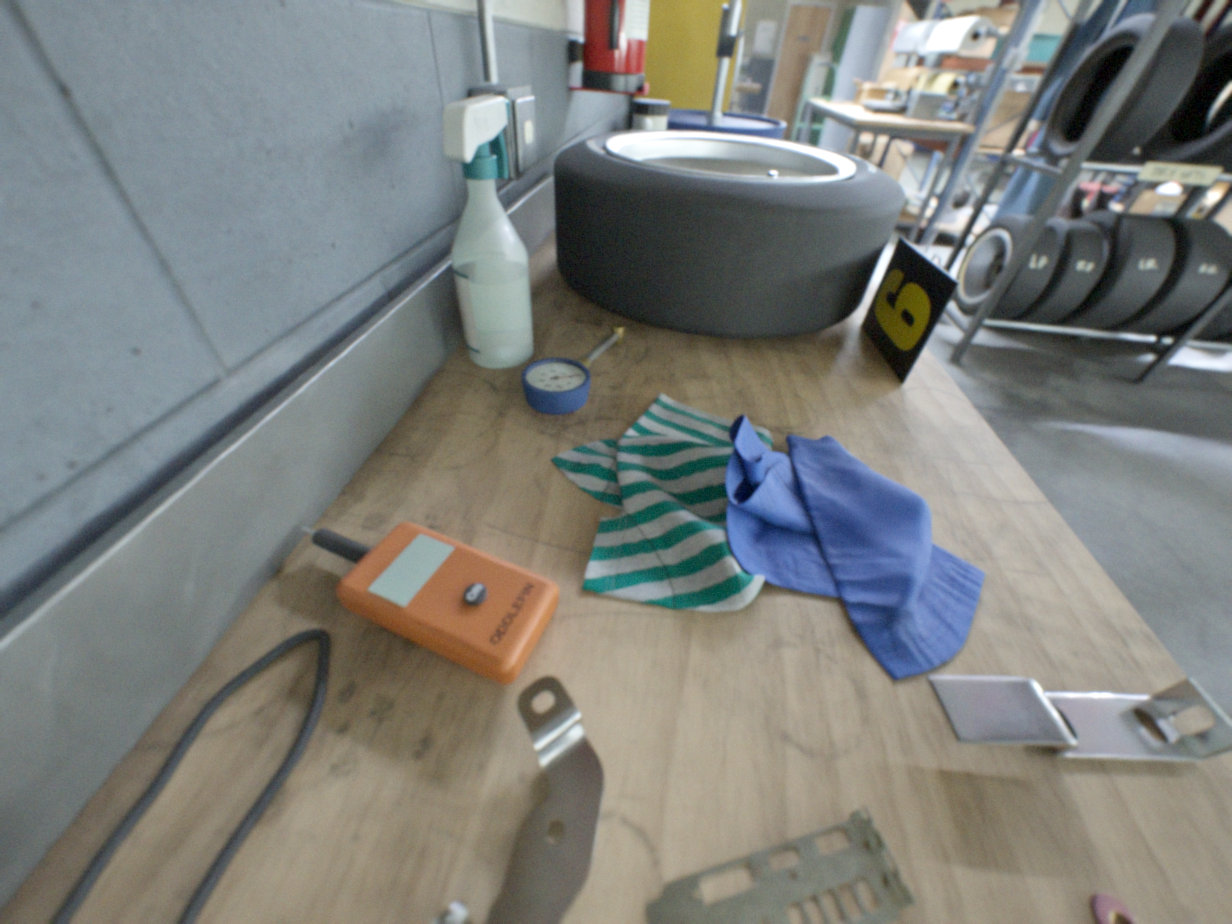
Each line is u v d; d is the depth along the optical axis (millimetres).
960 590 350
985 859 232
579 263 642
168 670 261
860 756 264
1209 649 1313
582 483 412
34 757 205
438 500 392
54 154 210
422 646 297
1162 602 1425
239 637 295
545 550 359
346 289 414
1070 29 2007
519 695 255
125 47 231
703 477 388
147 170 247
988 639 323
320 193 369
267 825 227
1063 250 2209
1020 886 225
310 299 373
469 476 415
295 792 237
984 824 243
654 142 779
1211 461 1984
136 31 235
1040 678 304
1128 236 2131
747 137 822
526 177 864
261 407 339
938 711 285
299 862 217
